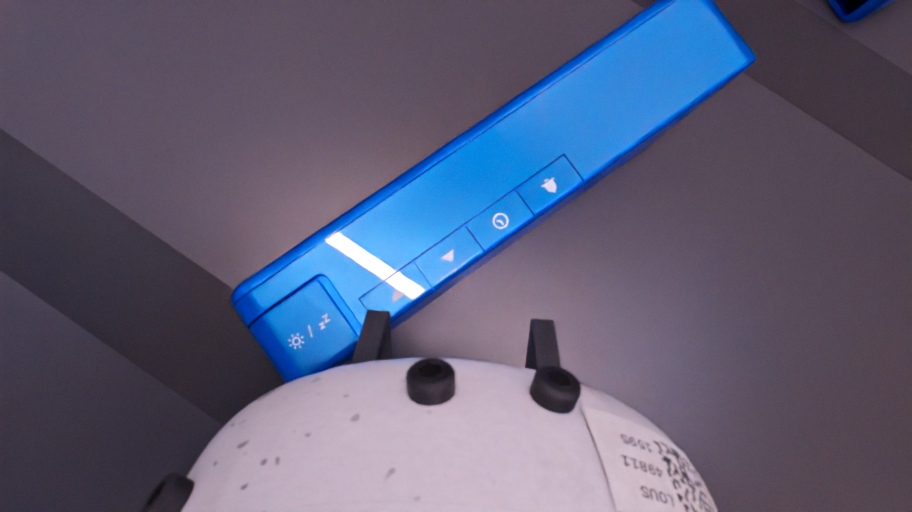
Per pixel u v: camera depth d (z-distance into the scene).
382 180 0.191
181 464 0.175
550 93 0.128
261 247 0.185
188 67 0.191
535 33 0.201
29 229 0.181
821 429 0.190
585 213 0.194
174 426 0.176
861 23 0.211
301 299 0.118
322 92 0.193
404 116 0.194
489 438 0.061
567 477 0.059
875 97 0.207
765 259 0.196
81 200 0.183
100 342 0.178
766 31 0.207
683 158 0.199
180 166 0.187
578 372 0.187
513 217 0.123
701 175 0.199
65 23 0.190
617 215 0.195
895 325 0.197
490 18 0.201
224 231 0.185
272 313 0.117
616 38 0.130
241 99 0.191
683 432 0.187
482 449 0.060
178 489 0.064
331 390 0.070
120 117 0.188
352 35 0.197
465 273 0.145
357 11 0.198
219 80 0.191
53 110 0.186
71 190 0.183
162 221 0.184
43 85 0.187
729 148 0.201
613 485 0.060
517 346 0.187
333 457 0.060
